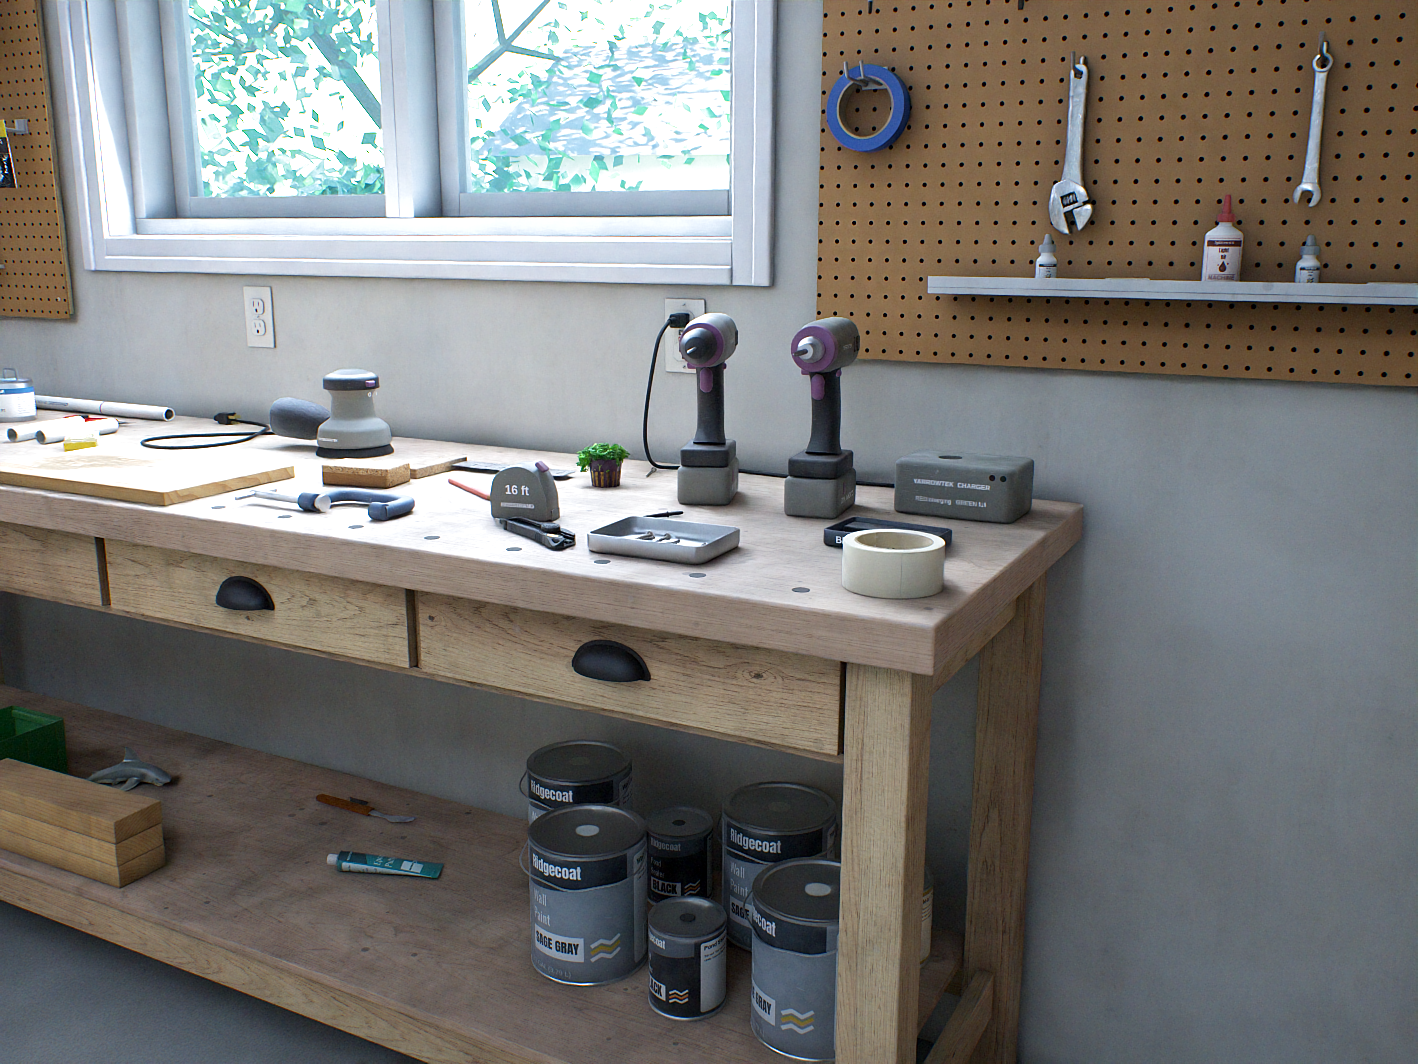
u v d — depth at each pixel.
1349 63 1.484
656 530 1.529
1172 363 1.640
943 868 1.963
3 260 2.695
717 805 2.138
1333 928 1.707
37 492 1.776
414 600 1.576
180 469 1.849
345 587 1.605
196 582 1.735
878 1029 1.349
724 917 1.693
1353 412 1.575
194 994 2.152
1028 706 1.722
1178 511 1.696
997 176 1.697
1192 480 1.680
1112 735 1.797
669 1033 1.650
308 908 1.952
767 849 1.795
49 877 2.047
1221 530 1.675
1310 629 1.648
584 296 2.065
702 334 1.601
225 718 2.685
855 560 1.282
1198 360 1.625
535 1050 1.615
